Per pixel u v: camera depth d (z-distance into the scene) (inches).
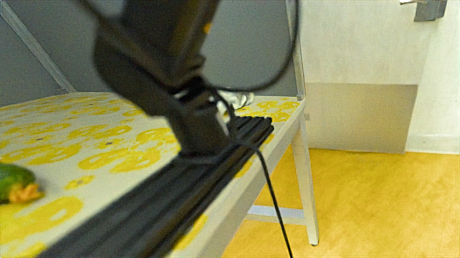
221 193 8.89
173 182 8.12
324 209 43.59
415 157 60.95
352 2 41.68
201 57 8.32
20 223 7.62
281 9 17.52
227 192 8.94
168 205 6.94
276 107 19.05
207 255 8.09
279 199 46.40
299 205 44.70
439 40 46.74
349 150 65.10
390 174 53.90
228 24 18.76
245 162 10.81
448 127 58.85
